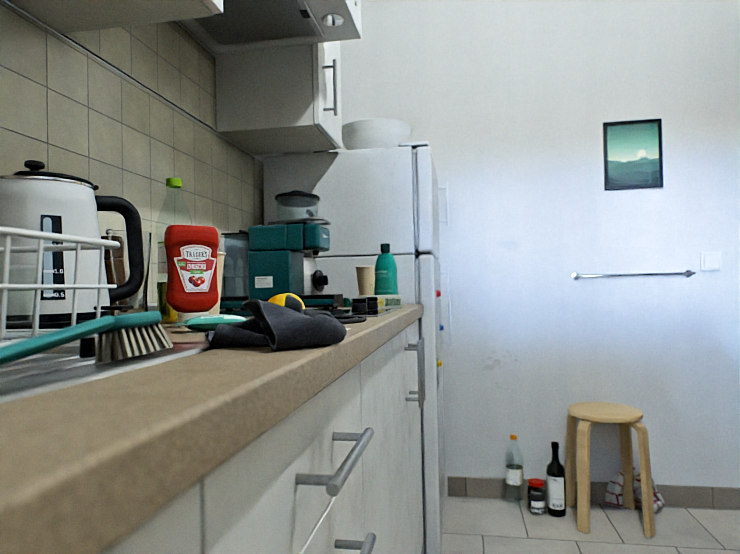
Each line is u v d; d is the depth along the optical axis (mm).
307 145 1690
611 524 2018
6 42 819
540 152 2282
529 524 2033
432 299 1700
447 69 2357
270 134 1562
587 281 2242
